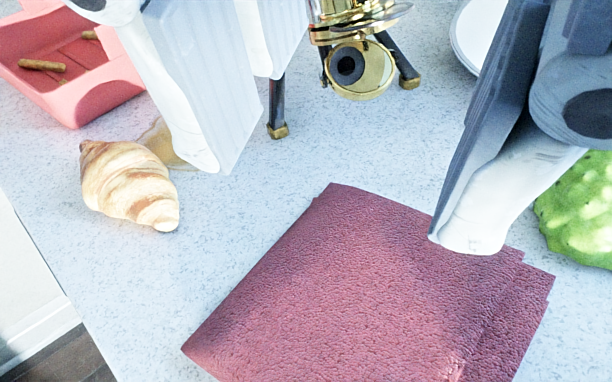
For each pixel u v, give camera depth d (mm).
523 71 68
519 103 66
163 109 101
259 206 405
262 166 437
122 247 395
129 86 523
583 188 325
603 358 289
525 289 320
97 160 406
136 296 361
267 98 506
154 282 368
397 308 305
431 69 499
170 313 348
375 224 352
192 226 400
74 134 507
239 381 289
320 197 388
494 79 71
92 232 411
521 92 67
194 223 402
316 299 316
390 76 399
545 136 68
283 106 452
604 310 308
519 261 319
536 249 342
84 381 1327
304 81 517
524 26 72
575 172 334
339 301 313
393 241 339
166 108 99
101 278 377
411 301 306
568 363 289
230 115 107
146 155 417
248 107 117
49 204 441
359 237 345
